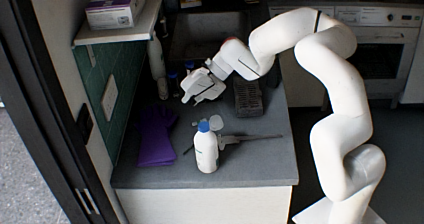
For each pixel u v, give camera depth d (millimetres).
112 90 1286
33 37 761
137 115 1496
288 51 2359
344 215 976
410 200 2117
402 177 2251
